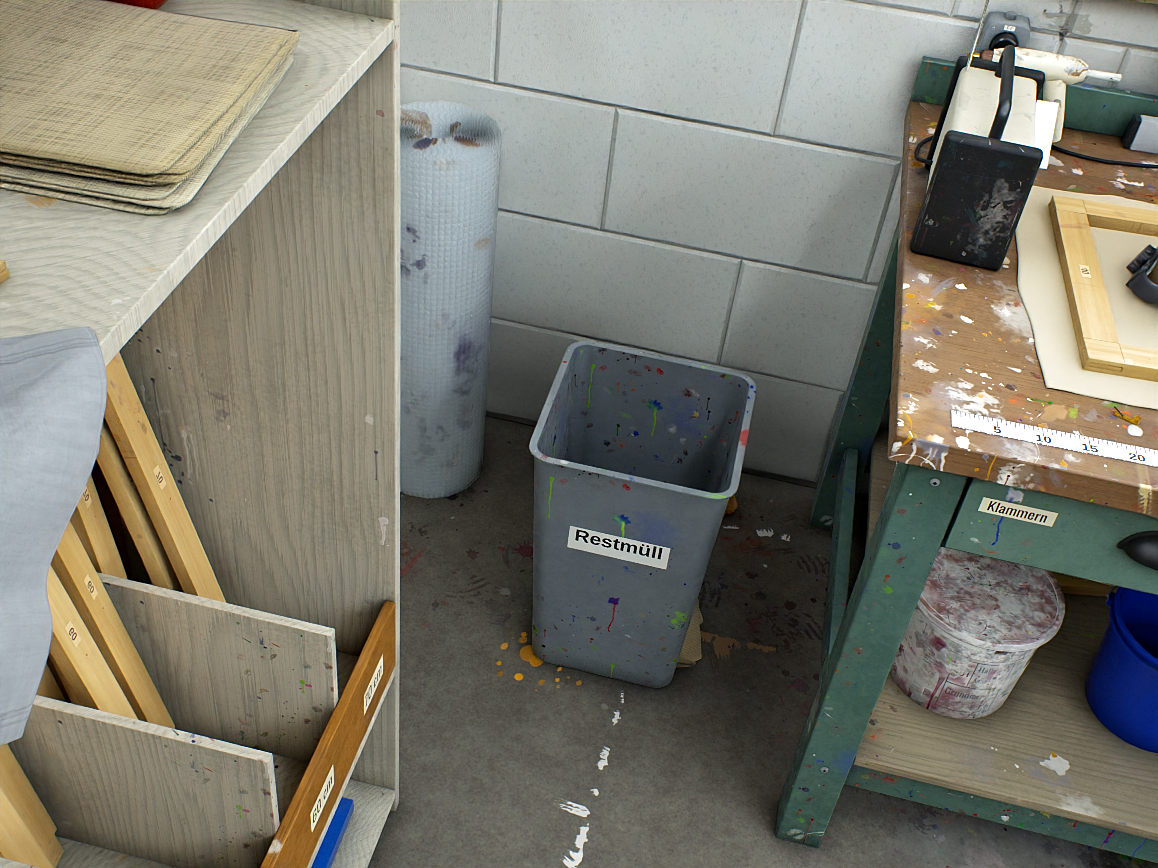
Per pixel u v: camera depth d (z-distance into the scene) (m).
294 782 1.543
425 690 2.108
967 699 1.834
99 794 1.378
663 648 2.073
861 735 1.758
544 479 1.870
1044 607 1.794
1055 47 1.936
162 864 1.446
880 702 1.879
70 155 0.825
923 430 1.358
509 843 1.905
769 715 2.136
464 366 2.278
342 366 1.377
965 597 1.794
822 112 2.082
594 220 2.309
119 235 0.805
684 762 2.047
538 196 2.303
